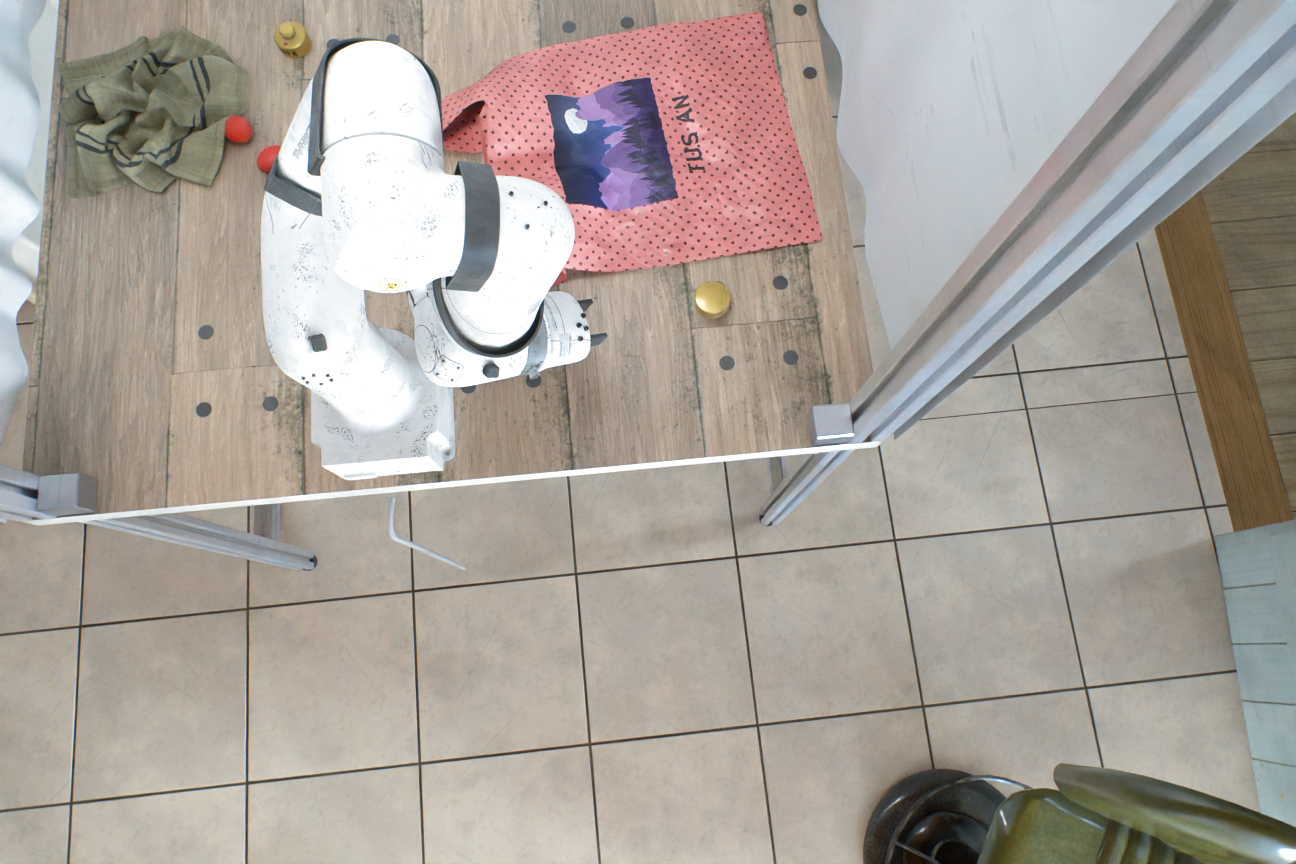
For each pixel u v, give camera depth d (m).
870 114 0.990
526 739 1.669
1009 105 0.663
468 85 1.114
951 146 0.780
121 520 1.092
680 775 1.657
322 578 1.736
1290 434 1.834
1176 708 1.699
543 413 1.012
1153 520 1.787
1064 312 1.893
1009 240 0.564
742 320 1.043
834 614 1.733
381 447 0.923
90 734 1.660
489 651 1.707
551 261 0.633
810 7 1.149
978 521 1.781
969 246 0.773
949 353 0.701
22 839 1.615
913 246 0.908
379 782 1.647
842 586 1.746
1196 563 1.767
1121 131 0.423
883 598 1.742
